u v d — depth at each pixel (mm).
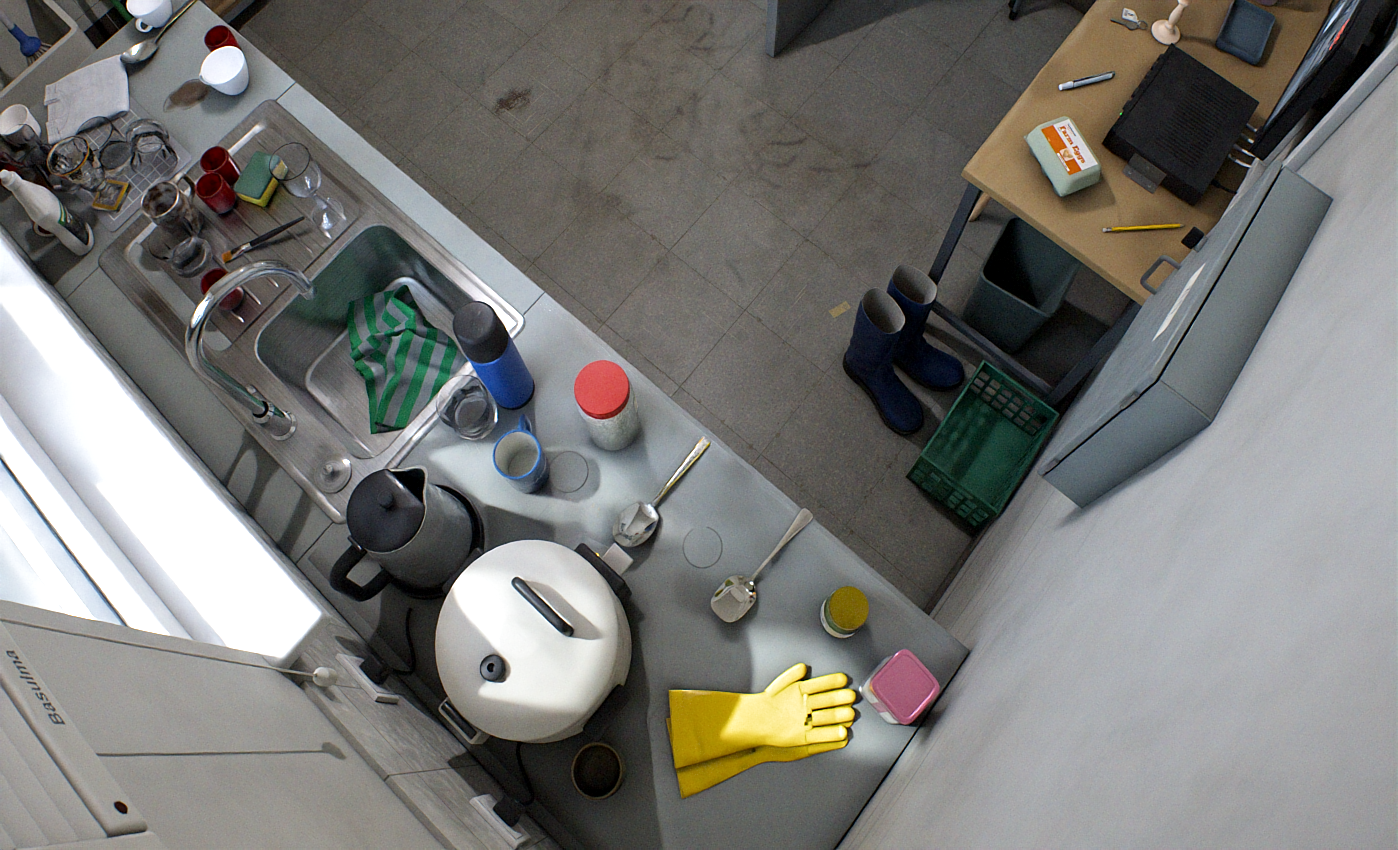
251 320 1552
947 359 2364
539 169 2664
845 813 1252
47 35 2673
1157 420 987
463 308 1248
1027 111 1810
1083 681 767
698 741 1277
